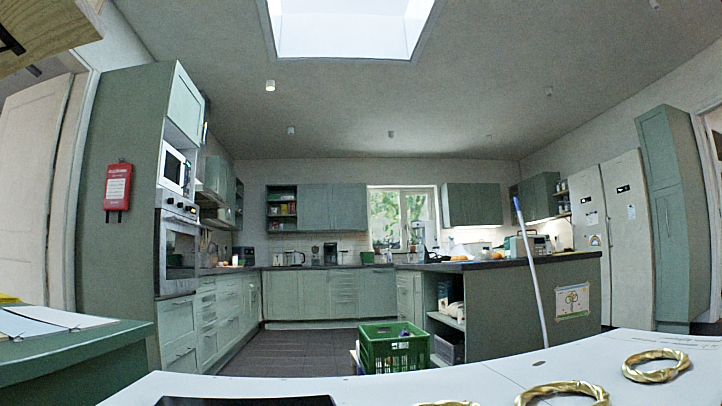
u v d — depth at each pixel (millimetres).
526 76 3048
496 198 5500
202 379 308
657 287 2335
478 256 2047
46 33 270
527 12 2096
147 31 2107
